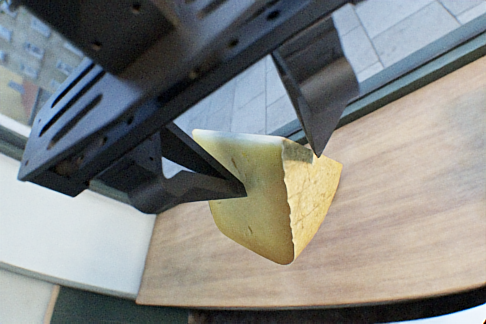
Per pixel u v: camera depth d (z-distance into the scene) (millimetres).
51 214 791
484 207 295
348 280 393
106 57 72
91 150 97
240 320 1195
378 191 423
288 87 127
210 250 689
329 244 447
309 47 79
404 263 344
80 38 65
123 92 70
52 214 793
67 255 778
